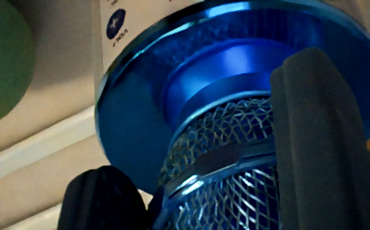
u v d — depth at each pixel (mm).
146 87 170
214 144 150
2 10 314
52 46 375
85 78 395
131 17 170
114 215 152
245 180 142
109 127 179
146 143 185
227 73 170
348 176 106
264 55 167
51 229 501
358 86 178
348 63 172
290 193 111
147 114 177
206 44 163
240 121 153
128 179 164
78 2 355
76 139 420
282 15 159
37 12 357
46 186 463
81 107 412
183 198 147
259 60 168
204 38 161
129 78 168
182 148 158
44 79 392
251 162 142
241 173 144
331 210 102
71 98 405
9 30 313
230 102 163
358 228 97
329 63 136
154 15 164
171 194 148
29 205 476
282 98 131
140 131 181
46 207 480
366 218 101
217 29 160
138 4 171
